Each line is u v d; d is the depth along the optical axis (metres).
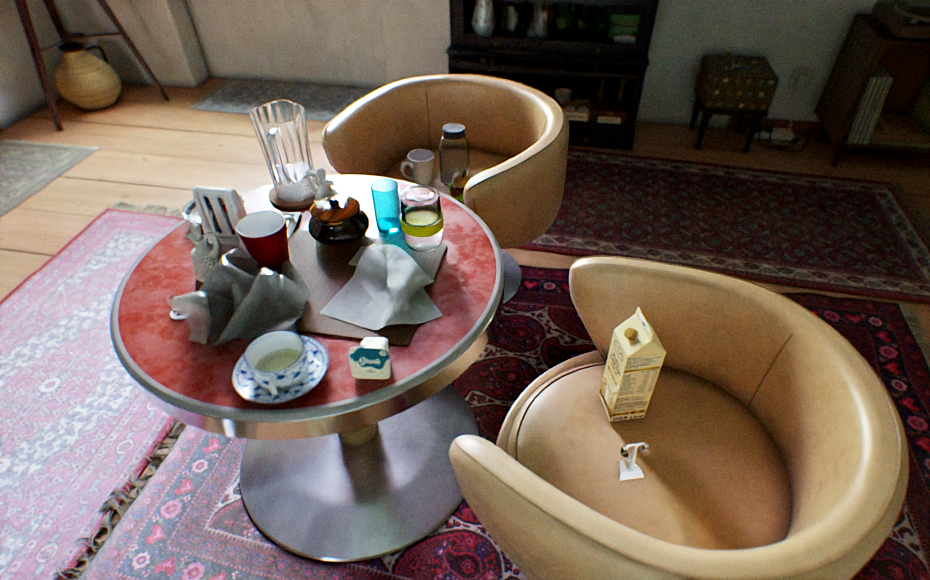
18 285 2.130
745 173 2.734
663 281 1.168
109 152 2.920
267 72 3.587
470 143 2.043
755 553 0.734
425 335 1.008
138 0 3.235
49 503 1.481
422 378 0.941
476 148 2.051
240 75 3.636
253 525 1.439
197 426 0.930
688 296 1.163
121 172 2.768
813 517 0.846
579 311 1.267
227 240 1.167
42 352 1.881
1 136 3.056
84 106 3.256
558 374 1.296
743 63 2.752
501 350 1.882
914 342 1.905
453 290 1.098
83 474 1.546
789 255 2.257
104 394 1.746
